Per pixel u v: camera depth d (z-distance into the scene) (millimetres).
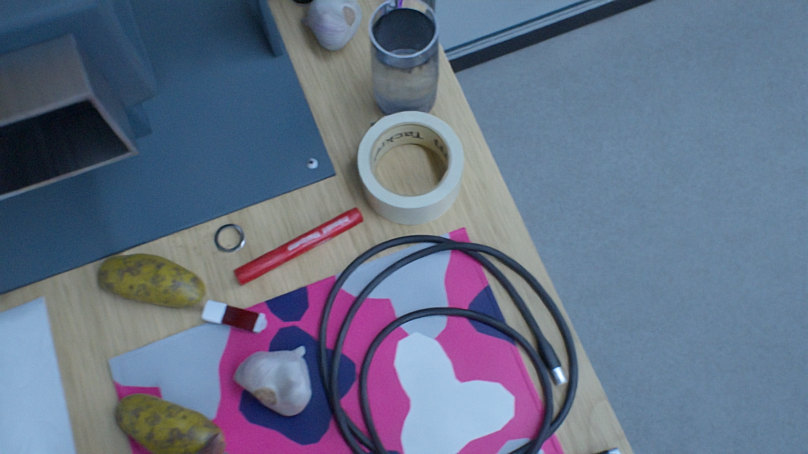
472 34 1723
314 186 853
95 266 826
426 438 767
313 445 766
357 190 851
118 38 618
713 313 1726
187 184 848
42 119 671
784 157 1839
